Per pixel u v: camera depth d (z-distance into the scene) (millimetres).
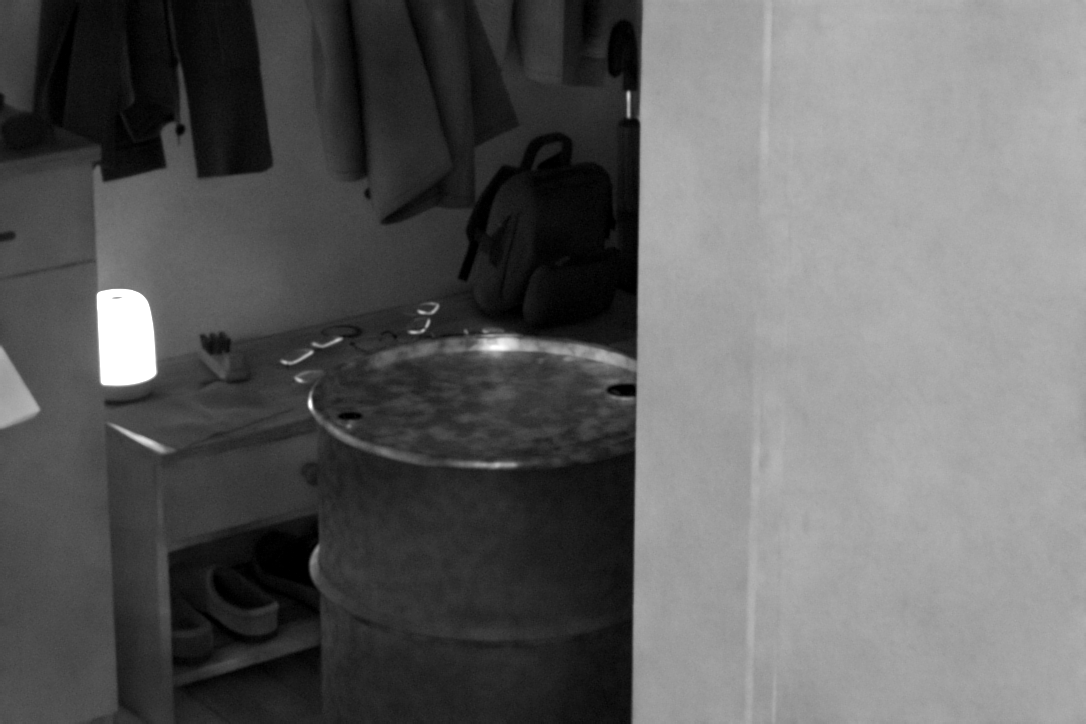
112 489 4660
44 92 4565
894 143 2568
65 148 4285
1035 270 2466
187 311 4913
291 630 4829
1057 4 2389
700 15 2771
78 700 4549
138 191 4798
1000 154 2471
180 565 4939
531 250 4998
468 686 3831
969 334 2542
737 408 2842
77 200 4318
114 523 4677
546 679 3834
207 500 4592
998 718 2607
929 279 2567
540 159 5255
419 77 4678
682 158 2833
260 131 4710
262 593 4827
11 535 4402
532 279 4980
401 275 5146
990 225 2496
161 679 4656
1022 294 2483
